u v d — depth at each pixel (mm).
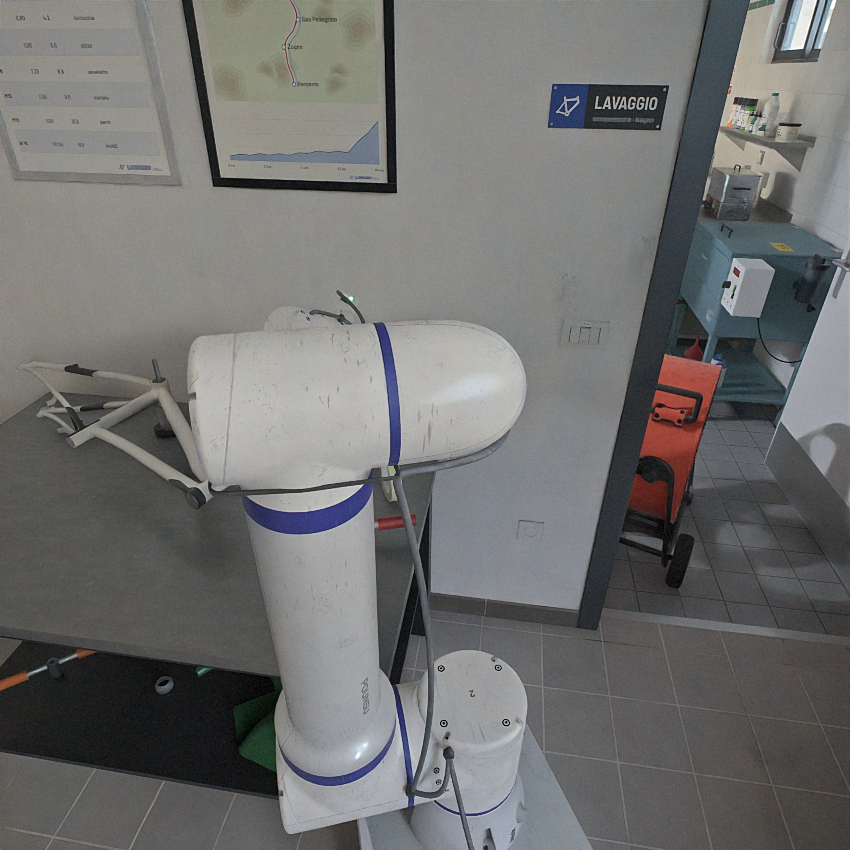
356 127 1325
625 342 1499
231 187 1444
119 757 1413
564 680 1872
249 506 484
